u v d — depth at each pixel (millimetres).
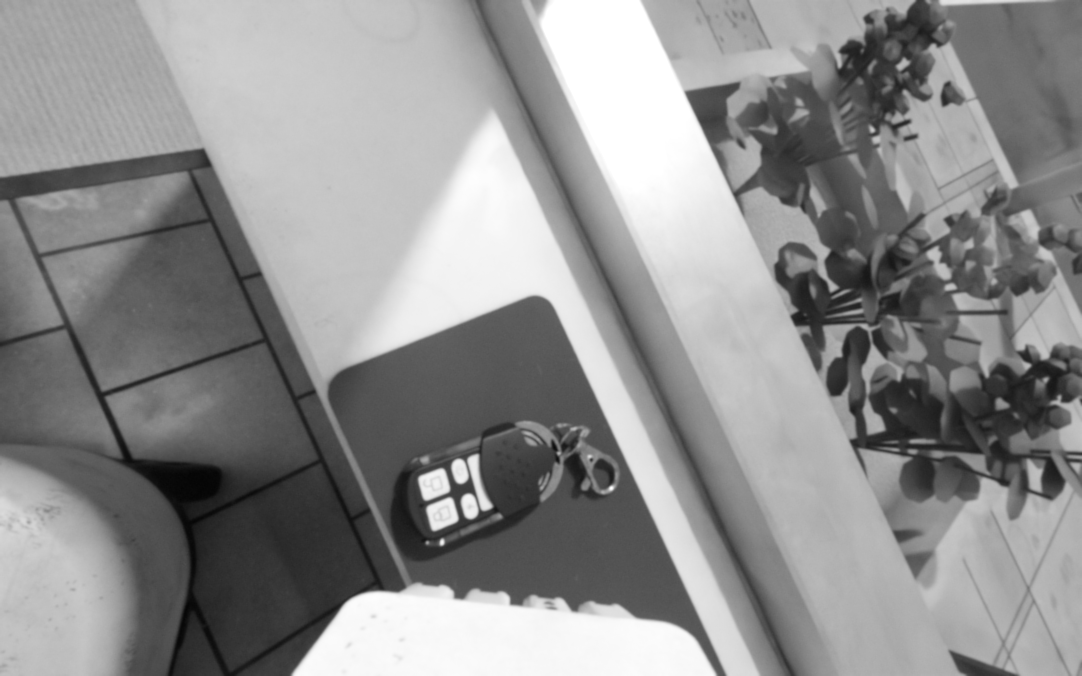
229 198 227
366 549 697
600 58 288
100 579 298
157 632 352
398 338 240
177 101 710
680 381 284
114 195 655
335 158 245
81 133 648
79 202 636
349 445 217
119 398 610
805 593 268
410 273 250
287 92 242
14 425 562
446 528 212
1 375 567
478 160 284
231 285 694
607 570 260
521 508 228
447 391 243
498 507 222
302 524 668
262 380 685
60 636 284
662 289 270
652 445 295
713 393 269
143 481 417
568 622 103
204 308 673
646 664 92
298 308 222
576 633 99
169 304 656
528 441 244
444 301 255
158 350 639
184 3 229
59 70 654
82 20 678
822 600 271
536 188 298
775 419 287
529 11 273
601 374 289
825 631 268
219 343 672
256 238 221
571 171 294
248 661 610
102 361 611
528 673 85
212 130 222
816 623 269
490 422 249
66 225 625
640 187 279
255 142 230
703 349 273
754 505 273
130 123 677
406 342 241
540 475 235
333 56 257
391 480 222
